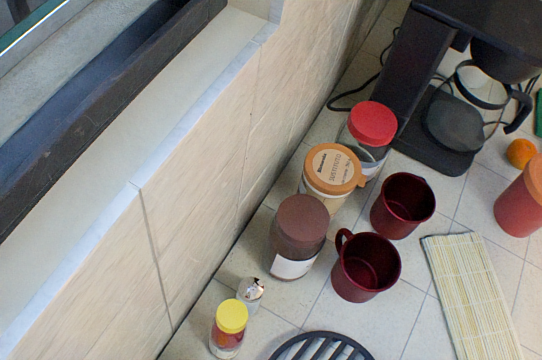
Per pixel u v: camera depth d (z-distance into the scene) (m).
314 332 0.607
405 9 1.022
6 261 0.254
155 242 0.356
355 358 0.605
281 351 0.593
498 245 0.698
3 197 0.241
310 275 0.671
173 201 0.345
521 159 0.749
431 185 0.759
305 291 0.657
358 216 0.724
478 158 0.793
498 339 0.605
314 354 0.592
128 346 0.437
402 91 0.684
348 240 0.614
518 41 0.528
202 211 0.435
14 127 0.306
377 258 0.653
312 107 0.741
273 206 0.731
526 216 0.652
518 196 0.655
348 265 0.675
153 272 0.389
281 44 0.397
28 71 0.335
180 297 0.543
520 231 0.683
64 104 0.308
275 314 0.639
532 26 0.549
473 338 0.609
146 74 0.316
